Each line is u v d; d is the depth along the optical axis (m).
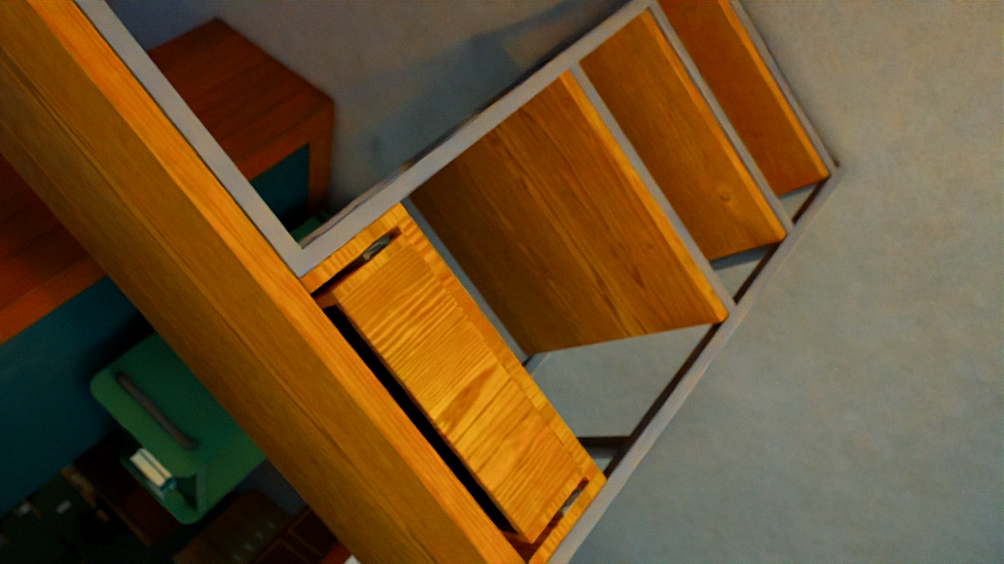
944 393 1.528
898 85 1.220
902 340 1.514
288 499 6.286
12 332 1.778
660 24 1.155
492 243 1.358
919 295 1.428
